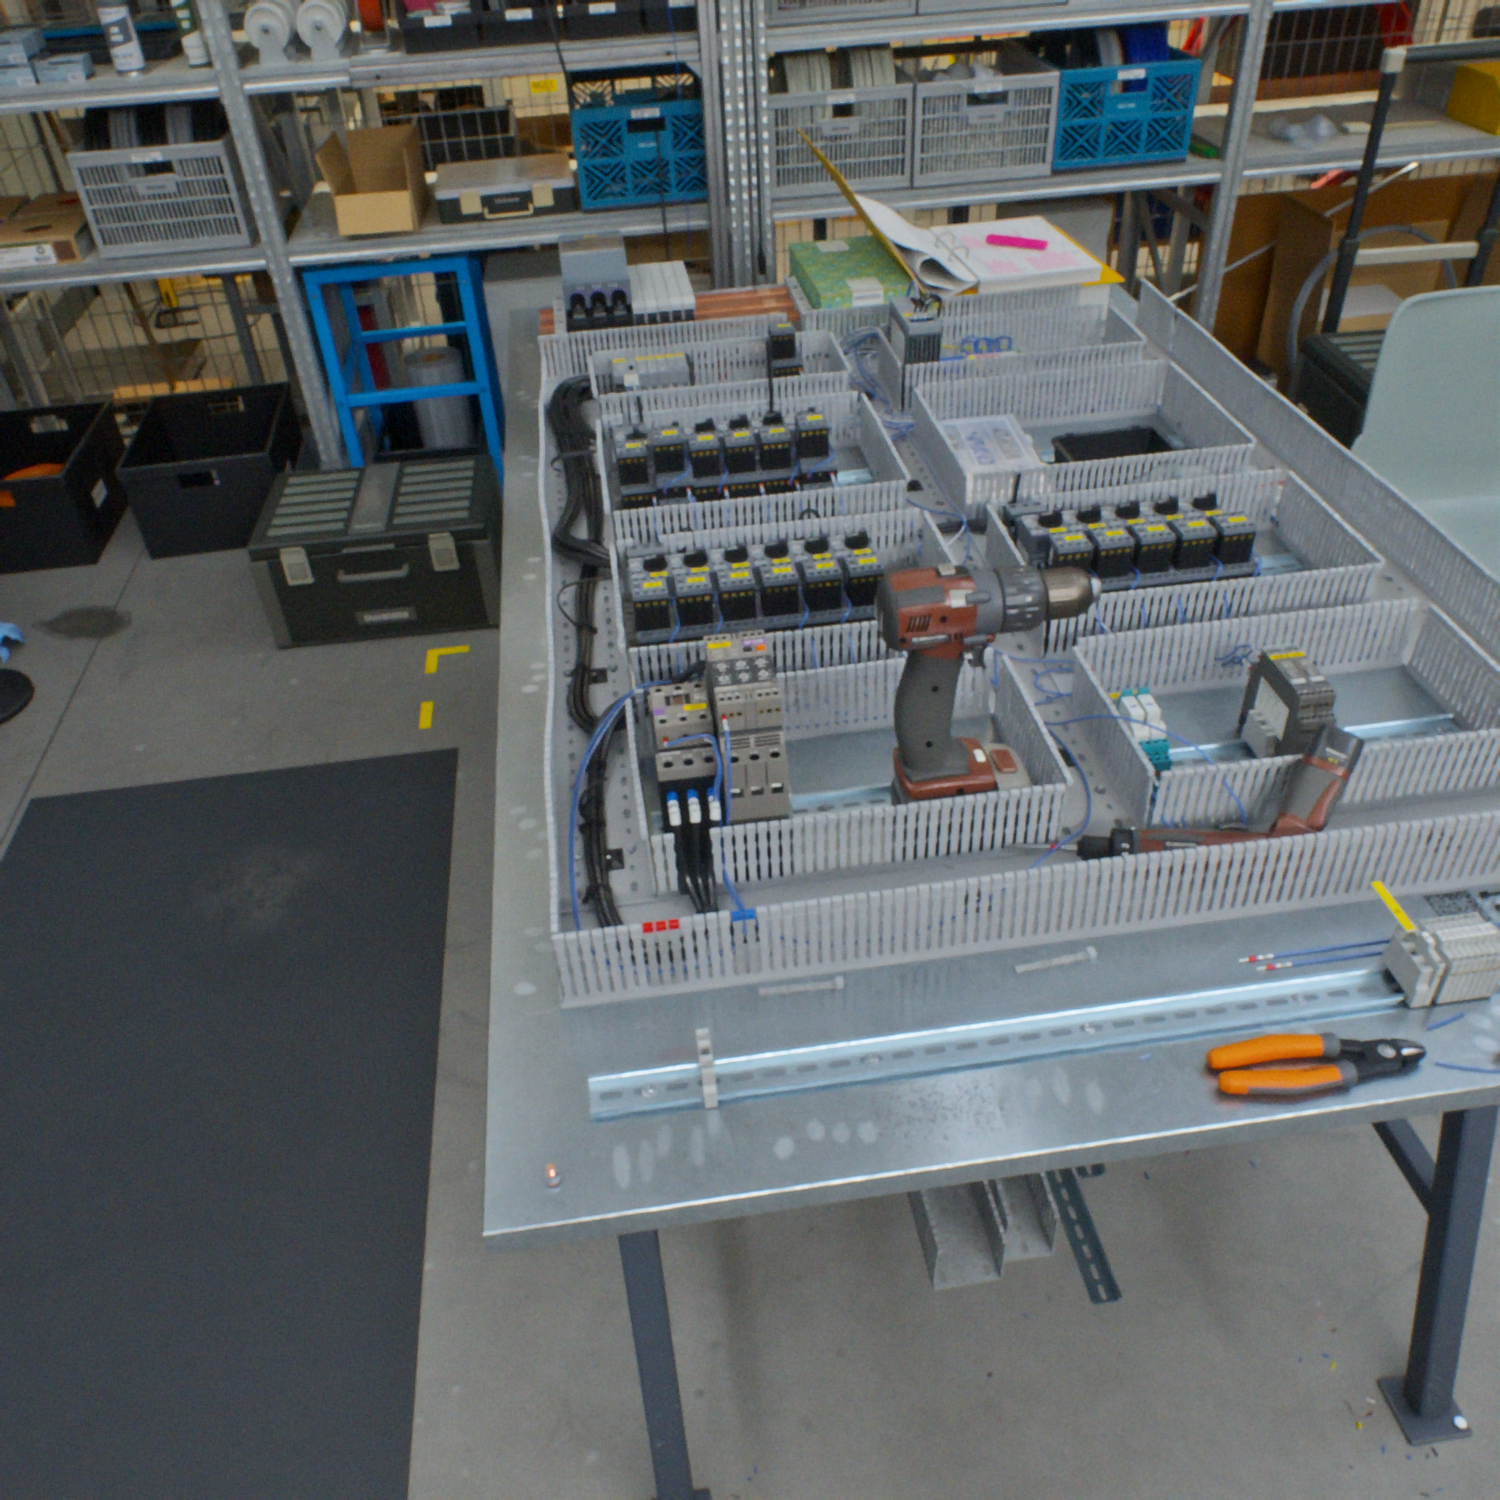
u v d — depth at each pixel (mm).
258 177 2948
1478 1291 1717
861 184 3156
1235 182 3251
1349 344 3104
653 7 2880
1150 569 1365
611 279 2028
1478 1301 1706
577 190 3319
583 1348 1716
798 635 1314
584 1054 1000
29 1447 1646
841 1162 913
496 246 3111
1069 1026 997
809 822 1084
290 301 3125
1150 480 1615
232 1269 1828
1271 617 1292
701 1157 922
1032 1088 954
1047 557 1372
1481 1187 1448
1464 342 2347
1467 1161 1431
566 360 2096
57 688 3041
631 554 1451
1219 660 1305
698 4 2792
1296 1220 1811
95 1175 1964
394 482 3167
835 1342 1706
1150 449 1691
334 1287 1799
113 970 2302
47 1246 1872
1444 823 1045
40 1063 2142
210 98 3037
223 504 3460
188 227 3016
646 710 1265
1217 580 1371
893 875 1137
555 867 1053
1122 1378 1650
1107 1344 1685
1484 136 3293
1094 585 1027
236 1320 1768
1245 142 3194
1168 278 4045
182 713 2934
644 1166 918
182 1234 1877
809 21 2922
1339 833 1040
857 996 1033
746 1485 1571
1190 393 1764
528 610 1527
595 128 3024
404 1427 1642
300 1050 2136
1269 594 1369
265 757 2786
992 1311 1728
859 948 1041
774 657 1356
